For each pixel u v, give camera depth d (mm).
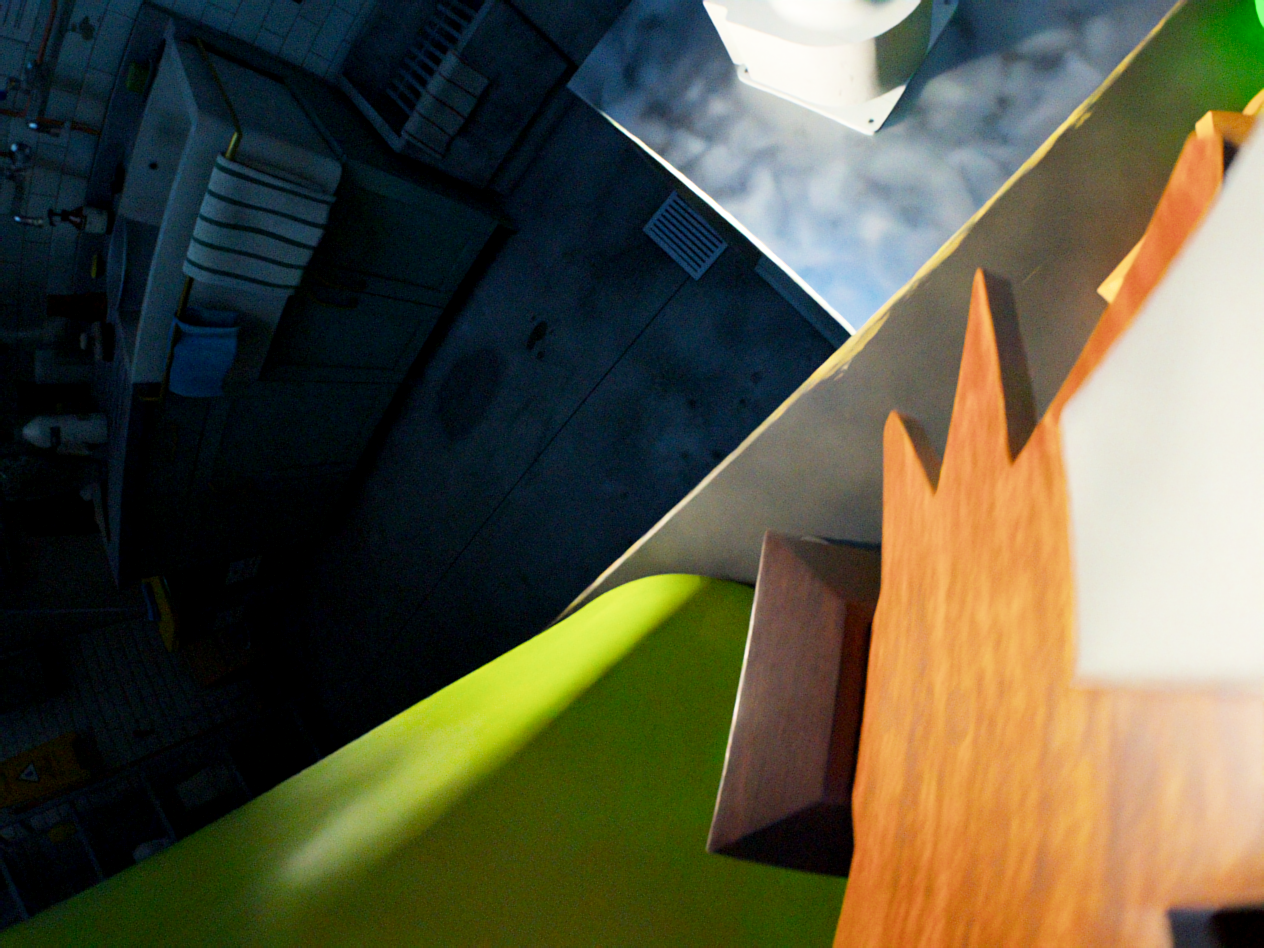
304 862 95
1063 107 257
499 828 113
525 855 106
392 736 165
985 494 55
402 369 1536
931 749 53
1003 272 222
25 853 1144
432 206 1140
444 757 143
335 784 133
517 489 1526
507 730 153
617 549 1381
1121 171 189
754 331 1151
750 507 296
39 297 966
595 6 1056
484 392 1551
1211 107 161
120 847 1483
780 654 92
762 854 78
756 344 1152
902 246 318
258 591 2085
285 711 2314
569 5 1015
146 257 827
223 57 923
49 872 1176
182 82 666
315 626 2263
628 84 396
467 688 209
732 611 259
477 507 1615
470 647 1711
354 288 1123
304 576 2253
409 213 1118
